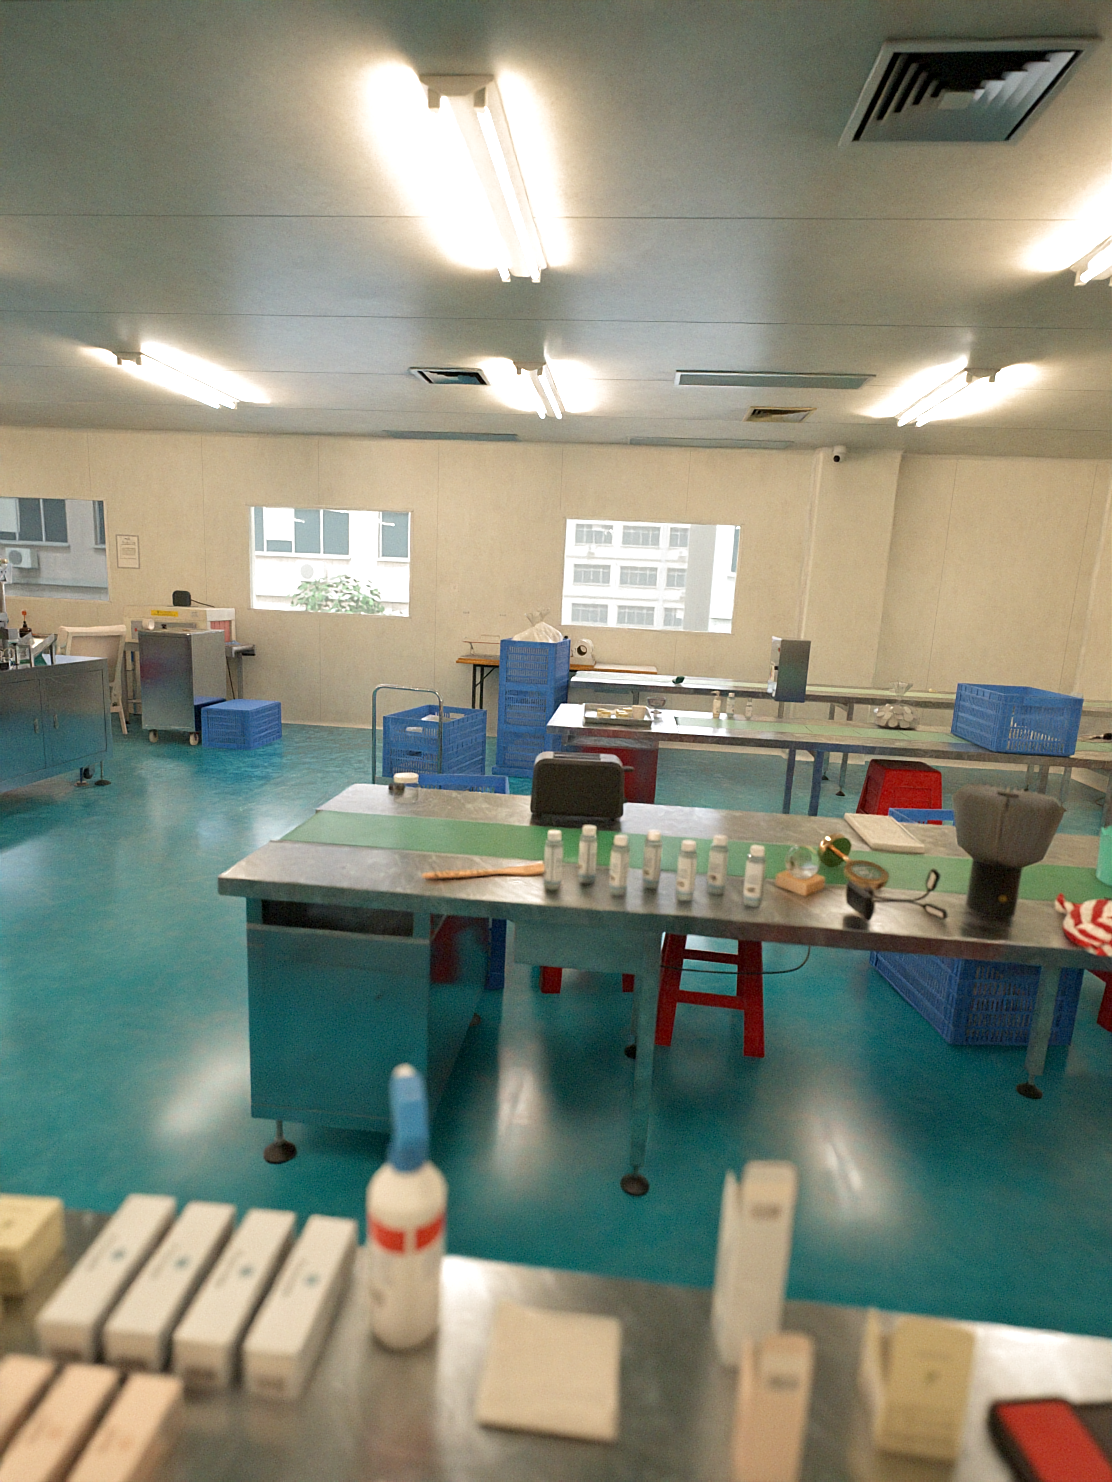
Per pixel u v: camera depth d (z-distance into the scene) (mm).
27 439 8073
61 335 4801
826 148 2433
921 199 2712
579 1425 671
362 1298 792
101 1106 2267
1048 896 1997
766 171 2581
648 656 7838
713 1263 1833
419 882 1897
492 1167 2102
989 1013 2773
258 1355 686
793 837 2398
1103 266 3001
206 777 5953
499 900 1815
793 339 4233
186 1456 643
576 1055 2626
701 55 2041
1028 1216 2020
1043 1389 732
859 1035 2829
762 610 7648
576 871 2021
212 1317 713
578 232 3086
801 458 7364
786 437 6800
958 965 2753
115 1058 2492
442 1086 2167
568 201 2843
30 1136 2135
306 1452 650
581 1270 1797
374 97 2285
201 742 7165
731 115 2289
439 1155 2137
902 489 7325
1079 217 2783
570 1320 773
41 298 4149
